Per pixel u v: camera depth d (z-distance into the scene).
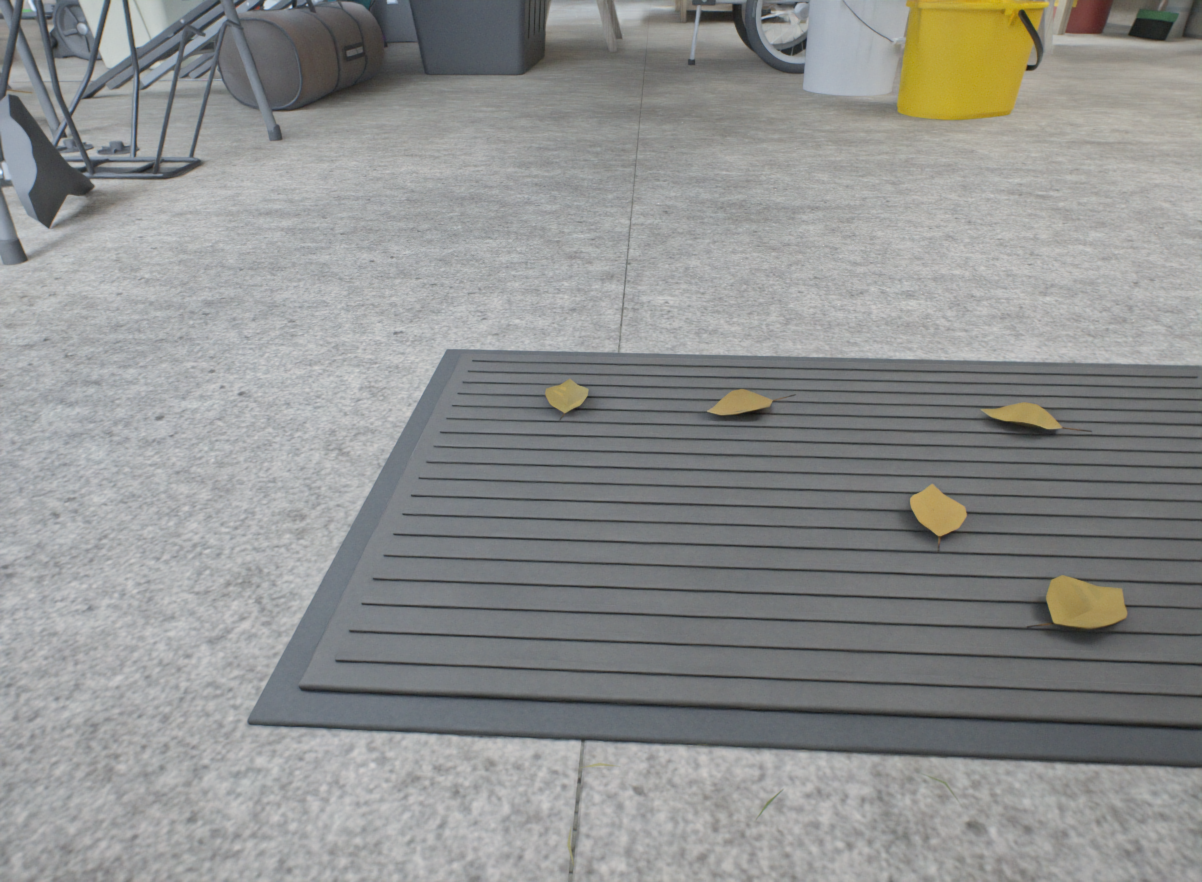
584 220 1.184
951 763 0.381
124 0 1.421
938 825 0.353
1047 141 1.703
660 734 0.390
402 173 1.449
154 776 0.375
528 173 1.448
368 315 0.865
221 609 0.472
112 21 2.730
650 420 0.645
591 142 1.697
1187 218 1.190
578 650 0.432
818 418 0.651
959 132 1.794
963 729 0.392
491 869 0.336
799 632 0.443
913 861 0.339
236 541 0.527
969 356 0.774
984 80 1.895
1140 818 0.356
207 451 0.625
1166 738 0.388
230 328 0.835
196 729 0.398
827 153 1.598
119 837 0.349
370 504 0.556
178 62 1.297
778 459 0.598
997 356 0.774
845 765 0.380
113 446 0.631
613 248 1.068
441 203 1.268
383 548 0.507
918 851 0.343
